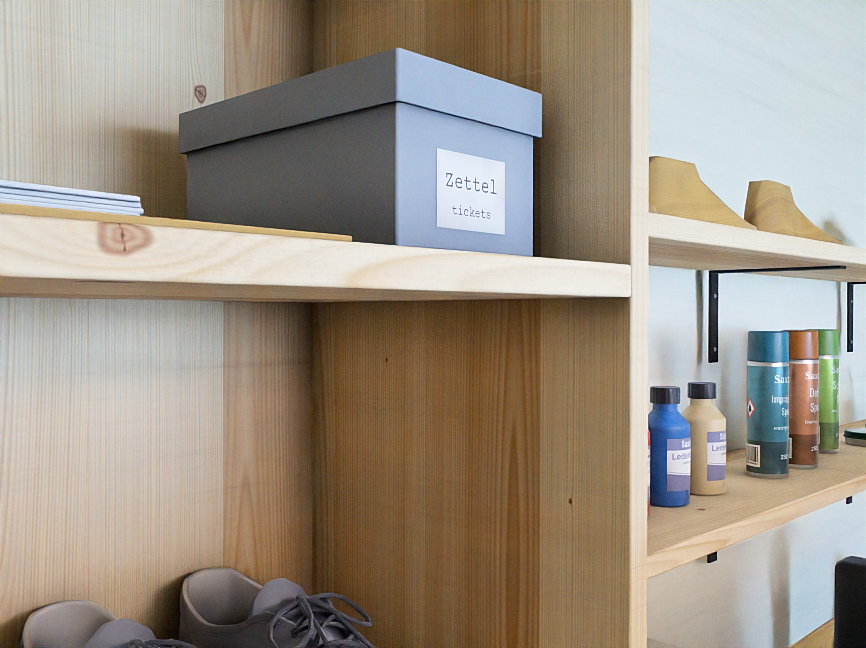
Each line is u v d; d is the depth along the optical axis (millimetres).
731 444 1376
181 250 310
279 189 525
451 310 631
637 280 526
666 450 930
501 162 519
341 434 722
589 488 544
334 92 484
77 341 605
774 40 1486
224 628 579
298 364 740
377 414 689
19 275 271
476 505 613
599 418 539
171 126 655
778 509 935
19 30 576
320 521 743
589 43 544
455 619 628
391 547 678
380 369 687
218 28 683
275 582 594
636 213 525
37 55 584
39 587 587
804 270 1195
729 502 958
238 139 556
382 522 685
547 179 568
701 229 809
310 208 505
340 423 723
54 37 592
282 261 341
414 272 392
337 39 726
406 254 389
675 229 775
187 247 312
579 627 550
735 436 1386
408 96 455
